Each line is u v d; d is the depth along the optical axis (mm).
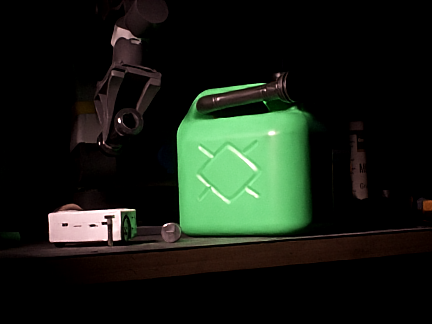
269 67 2378
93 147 1888
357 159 2275
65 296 1311
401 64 2646
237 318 2339
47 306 1296
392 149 2612
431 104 2655
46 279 1252
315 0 2475
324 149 1595
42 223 2011
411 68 2727
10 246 1609
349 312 2551
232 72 2312
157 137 2132
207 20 2275
